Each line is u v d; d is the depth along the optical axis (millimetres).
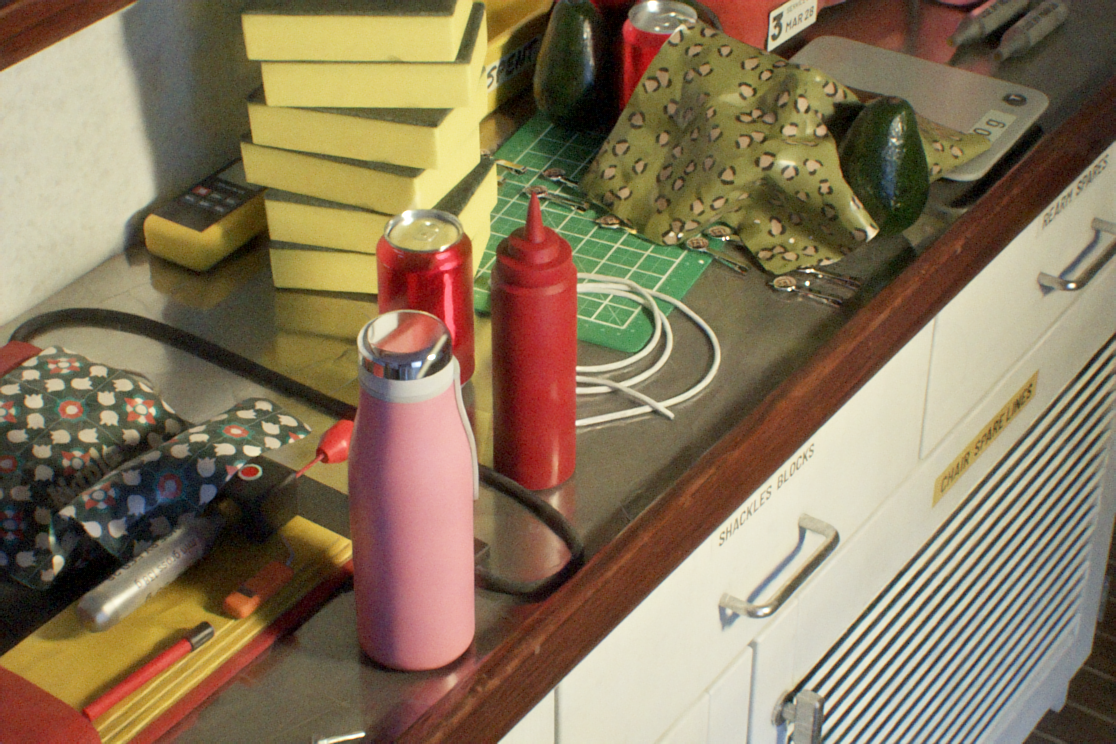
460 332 1578
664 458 1552
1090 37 2065
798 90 1742
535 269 1429
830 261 1748
